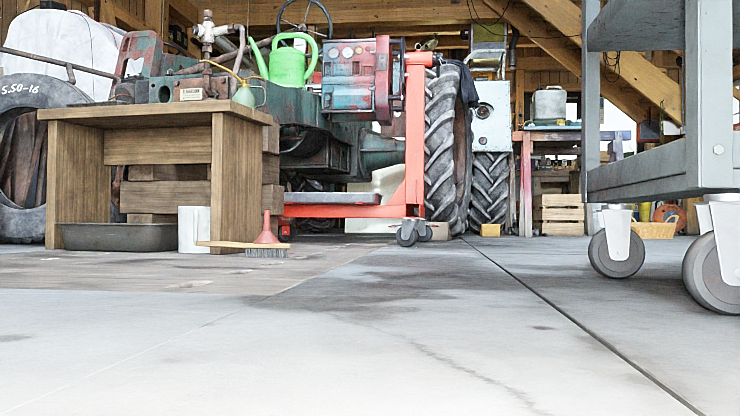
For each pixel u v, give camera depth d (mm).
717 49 668
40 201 2675
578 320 653
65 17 3510
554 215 5127
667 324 633
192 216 1896
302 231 6036
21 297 794
